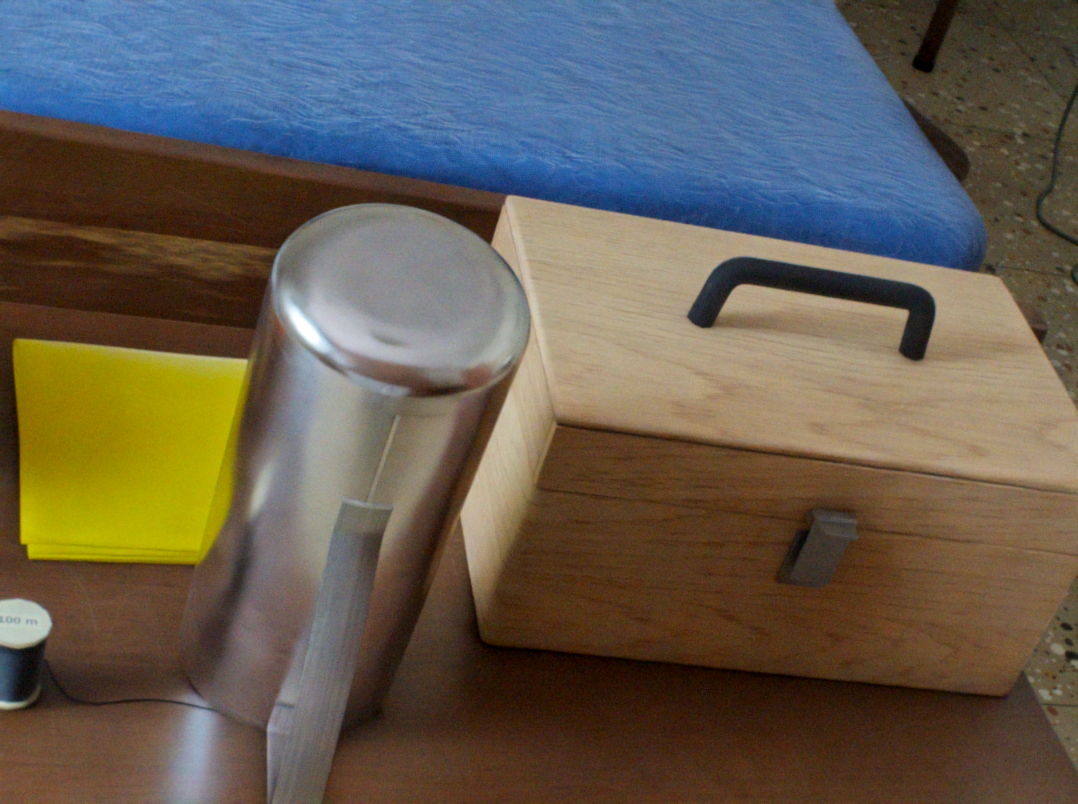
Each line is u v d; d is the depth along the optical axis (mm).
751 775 956
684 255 1049
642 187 1263
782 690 1014
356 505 773
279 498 786
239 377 1084
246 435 789
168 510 992
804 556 958
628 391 926
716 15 1520
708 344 981
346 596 795
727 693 1001
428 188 1197
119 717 876
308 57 1271
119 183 1143
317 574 808
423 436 749
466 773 906
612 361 944
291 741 822
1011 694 1062
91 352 1059
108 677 894
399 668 951
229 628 856
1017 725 1042
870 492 951
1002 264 2495
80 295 1186
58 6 1238
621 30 1448
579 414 900
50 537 953
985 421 993
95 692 885
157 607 940
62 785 836
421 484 774
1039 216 2630
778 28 1527
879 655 1023
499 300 761
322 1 1350
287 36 1290
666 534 950
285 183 1164
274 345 748
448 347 736
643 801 922
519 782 910
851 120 1420
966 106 2892
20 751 845
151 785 849
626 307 989
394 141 1214
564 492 925
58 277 1175
